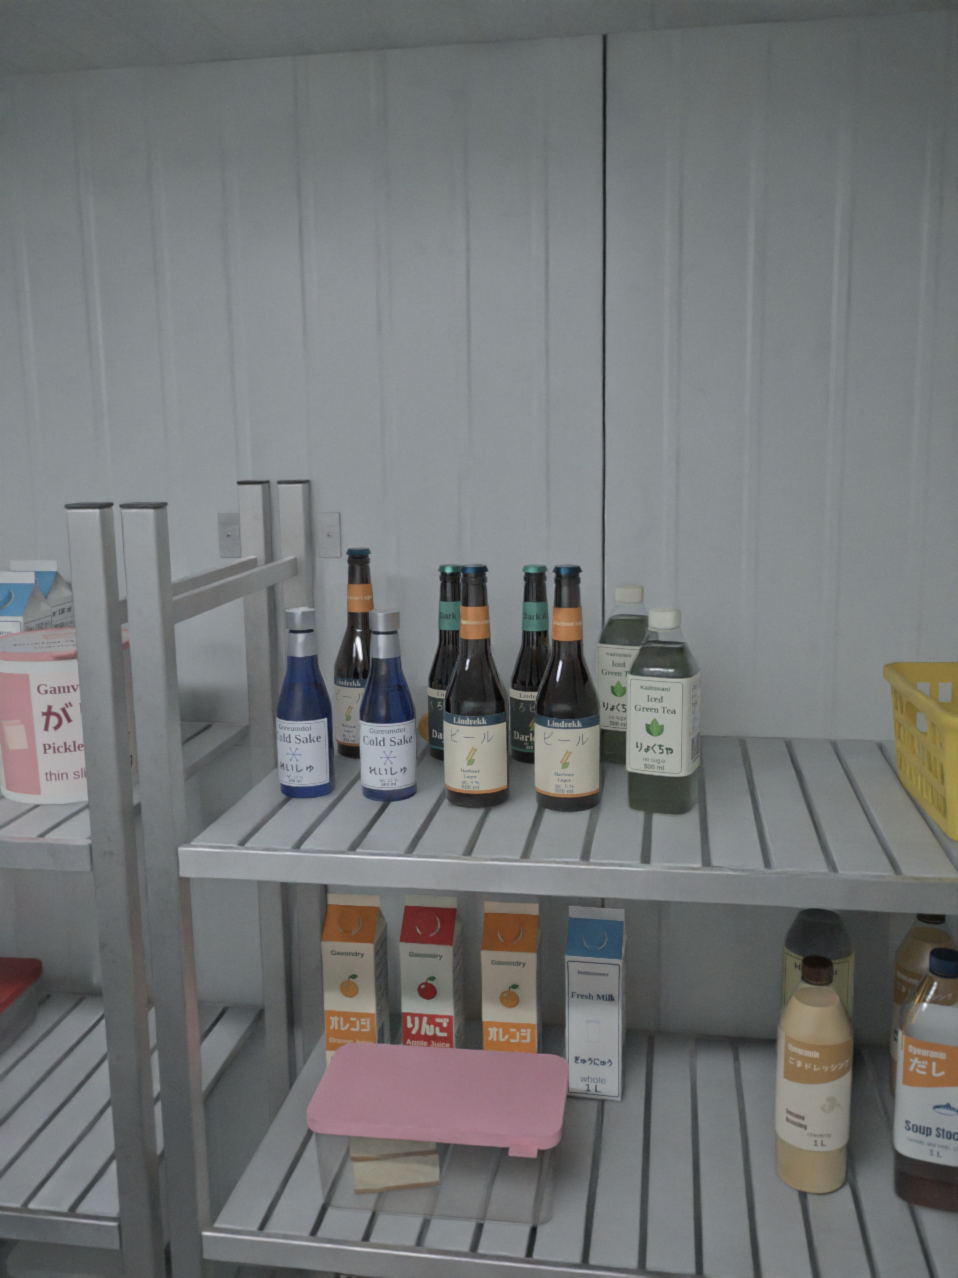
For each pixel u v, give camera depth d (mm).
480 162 1457
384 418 1532
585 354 1476
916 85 1363
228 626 1617
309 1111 1238
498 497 1525
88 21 1337
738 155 1408
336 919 1492
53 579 1540
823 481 1456
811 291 1420
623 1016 1448
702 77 1399
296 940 1682
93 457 1607
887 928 1539
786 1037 1253
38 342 1591
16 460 1626
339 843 1152
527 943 1443
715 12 1341
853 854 1101
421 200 1477
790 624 1492
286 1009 1669
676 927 1586
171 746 1138
